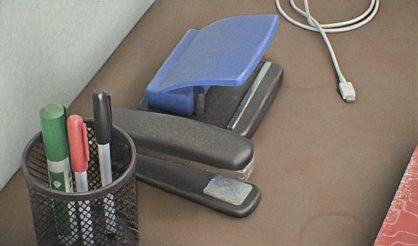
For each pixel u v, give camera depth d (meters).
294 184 0.791
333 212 0.765
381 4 1.009
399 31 0.969
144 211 0.765
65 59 0.841
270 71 0.885
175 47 0.879
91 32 0.879
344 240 0.741
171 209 0.767
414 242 0.703
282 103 0.874
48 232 0.741
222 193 0.768
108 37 0.919
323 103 0.875
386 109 0.869
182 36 0.957
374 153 0.821
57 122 0.650
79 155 0.638
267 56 0.931
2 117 0.756
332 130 0.845
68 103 0.869
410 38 0.959
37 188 0.647
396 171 0.803
